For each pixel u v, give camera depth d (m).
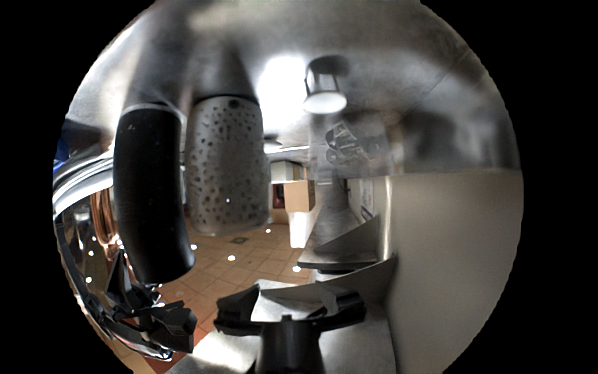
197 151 0.117
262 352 0.063
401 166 0.203
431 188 0.154
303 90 0.127
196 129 0.115
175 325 0.097
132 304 0.062
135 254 0.079
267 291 0.391
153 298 0.111
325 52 0.069
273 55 0.073
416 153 0.146
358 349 0.153
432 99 0.077
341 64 0.081
